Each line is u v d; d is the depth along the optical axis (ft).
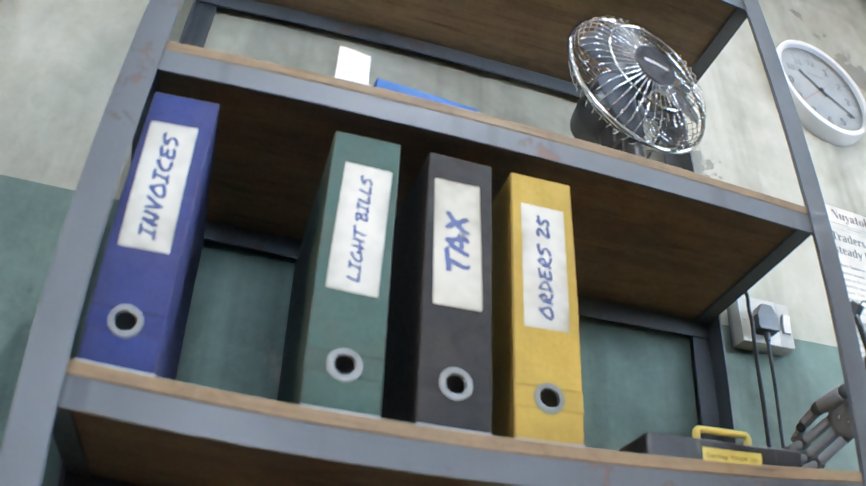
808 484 2.618
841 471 2.698
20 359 2.997
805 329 4.545
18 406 1.904
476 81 4.706
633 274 3.842
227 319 3.425
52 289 2.107
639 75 3.973
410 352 2.572
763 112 5.571
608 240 3.613
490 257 2.745
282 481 2.670
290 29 4.450
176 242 2.385
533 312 2.680
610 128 4.072
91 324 2.159
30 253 3.250
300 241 3.671
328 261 2.532
